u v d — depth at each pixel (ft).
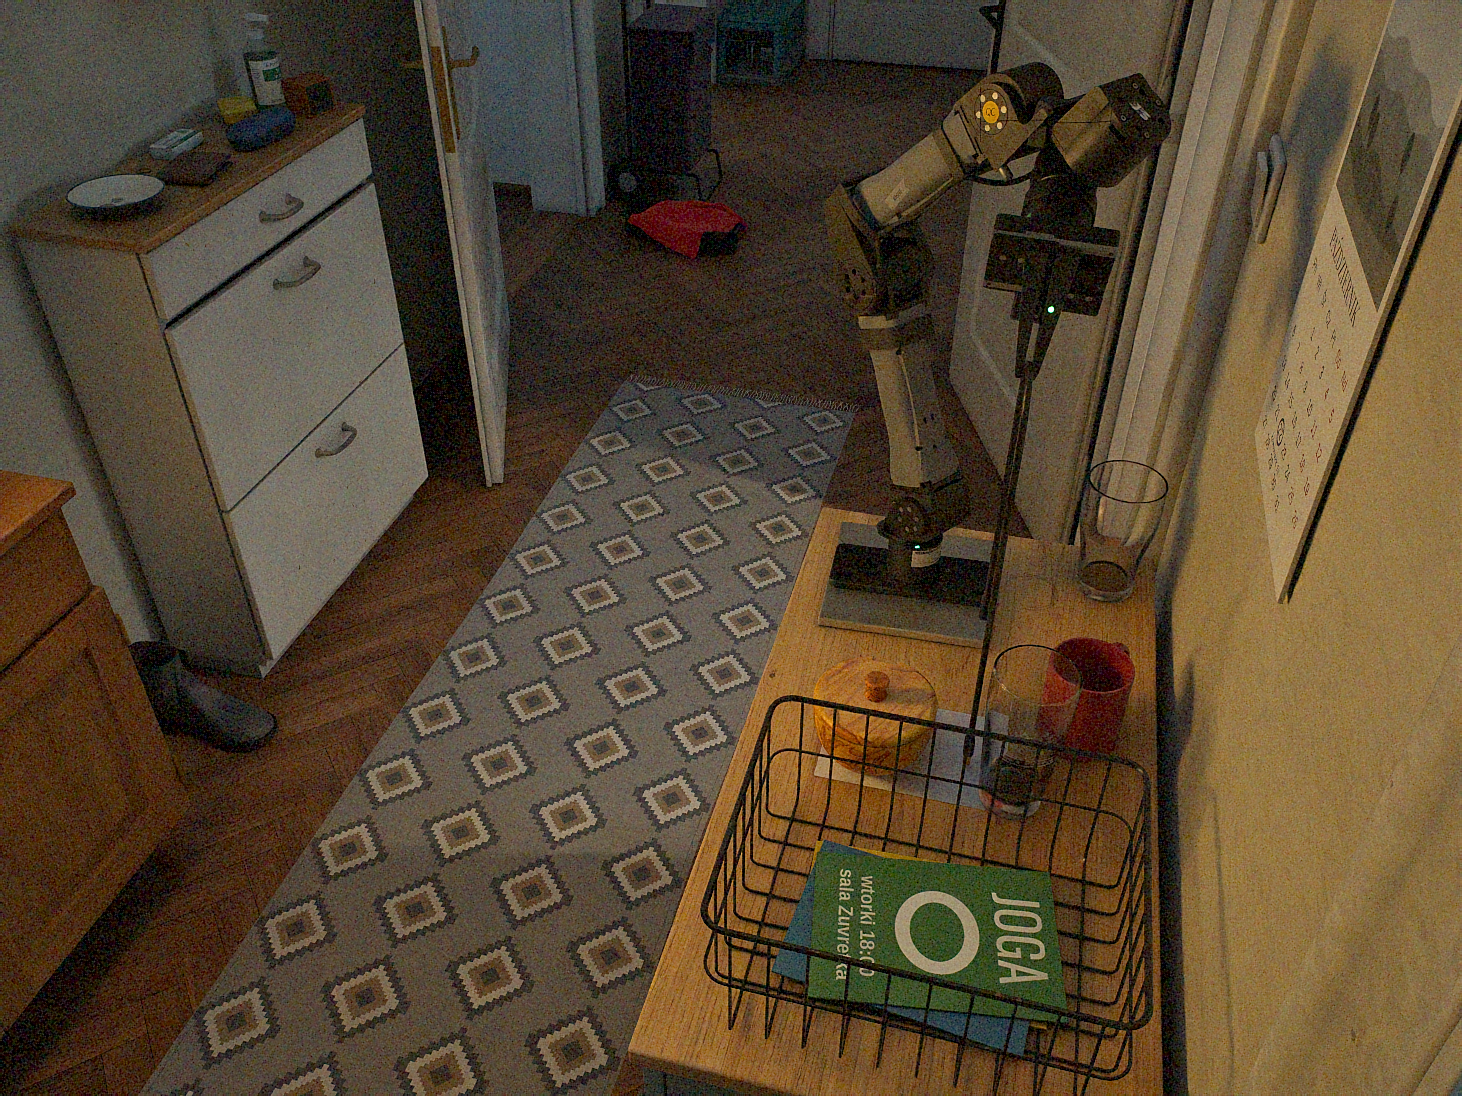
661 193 15.836
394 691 8.514
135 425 7.409
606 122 15.383
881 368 4.262
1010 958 3.388
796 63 20.173
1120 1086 3.147
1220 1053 2.902
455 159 8.808
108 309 6.917
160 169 7.195
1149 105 3.225
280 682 8.590
